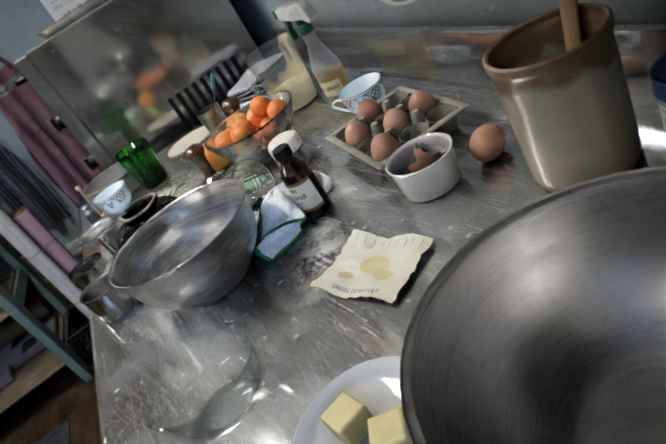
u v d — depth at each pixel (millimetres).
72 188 2835
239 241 751
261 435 557
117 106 1614
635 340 400
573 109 543
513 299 417
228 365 672
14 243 2342
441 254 639
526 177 673
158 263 879
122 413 701
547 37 616
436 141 763
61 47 1514
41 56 1501
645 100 654
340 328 624
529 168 645
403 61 1090
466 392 378
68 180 2824
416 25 1058
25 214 2351
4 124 2676
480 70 893
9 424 2712
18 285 2658
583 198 400
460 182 734
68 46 1520
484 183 706
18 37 2600
